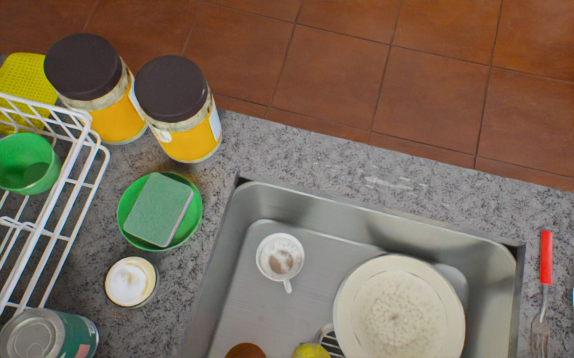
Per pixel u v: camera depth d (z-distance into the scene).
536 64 1.903
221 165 0.801
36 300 0.726
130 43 1.911
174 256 0.749
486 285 0.866
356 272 0.901
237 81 1.863
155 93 0.652
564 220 0.778
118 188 0.785
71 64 0.664
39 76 0.847
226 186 0.789
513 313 0.751
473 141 1.792
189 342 0.762
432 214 0.778
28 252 0.624
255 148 0.812
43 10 1.951
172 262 0.746
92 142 0.771
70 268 0.742
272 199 0.877
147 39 1.918
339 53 1.912
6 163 0.742
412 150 1.777
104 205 0.775
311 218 0.913
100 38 0.678
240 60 1.895
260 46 1.917
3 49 1.889
